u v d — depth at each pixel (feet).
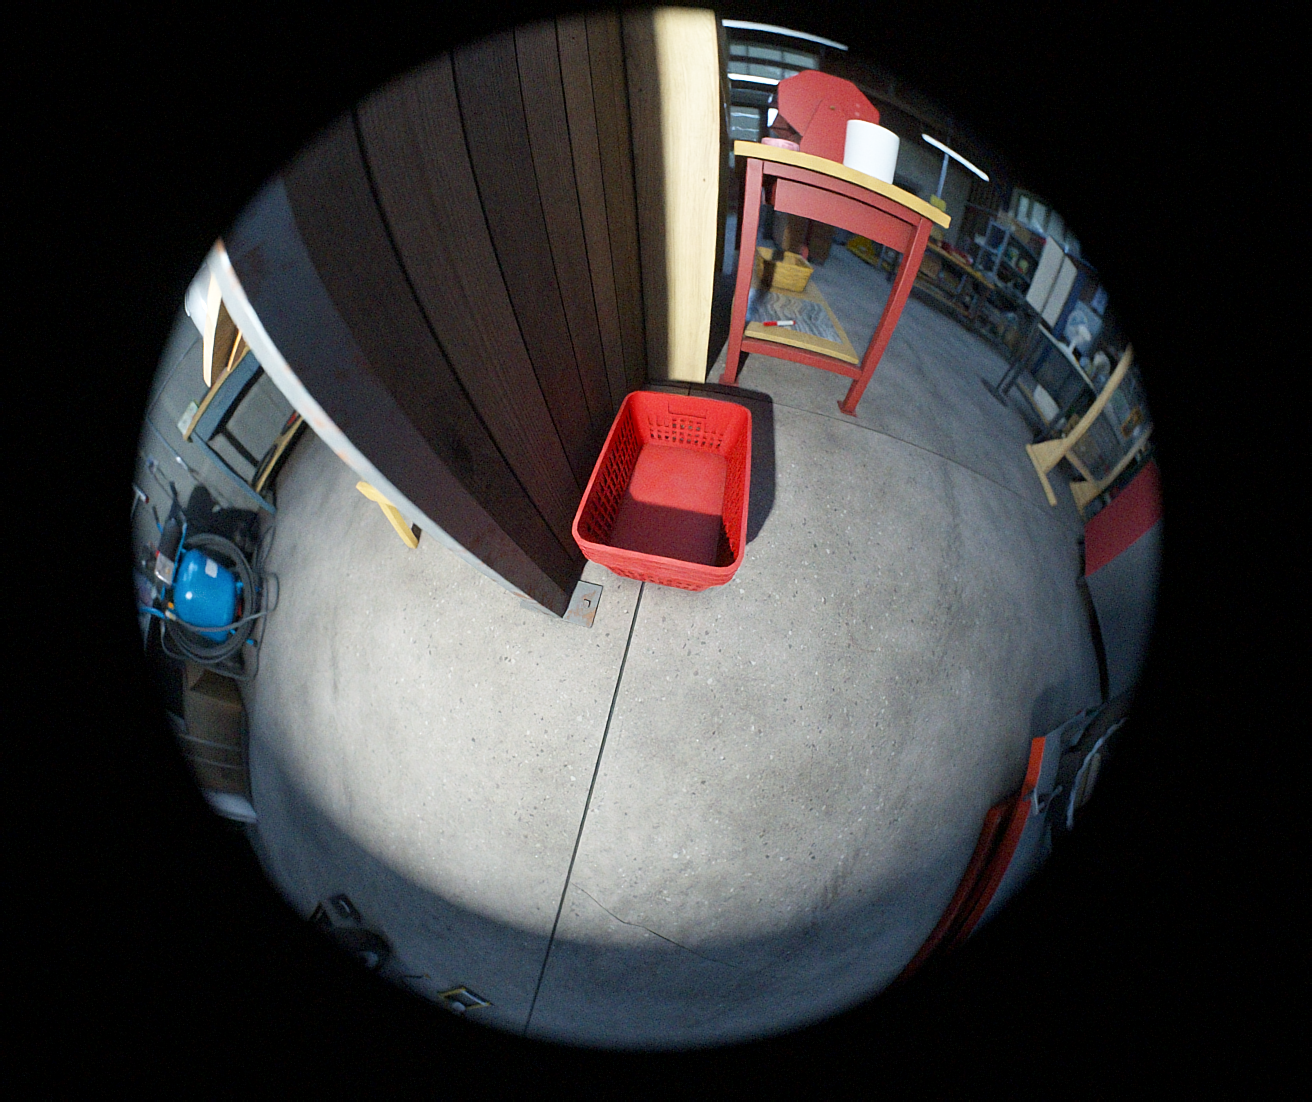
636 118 0.803
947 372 3.722
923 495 2.388
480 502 1.038
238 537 2.171
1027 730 0.949
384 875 0.773
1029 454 2.708
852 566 2.113
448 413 0.778
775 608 2.018
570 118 0.486
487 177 0.444
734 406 2.015
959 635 1.700
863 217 1.182
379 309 0.411
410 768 1.463
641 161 1.176
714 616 2.024
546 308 1.101
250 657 1.623
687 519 2.140
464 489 0.924
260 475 2.567
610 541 2.090
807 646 1.871
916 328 4.683
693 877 1.139
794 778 1.446
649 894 1.074
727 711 1.720
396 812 1.224
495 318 0.829
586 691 1.826
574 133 0.584
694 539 2.066
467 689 1.818
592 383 1.832
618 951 0.731
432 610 2.106
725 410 2.062
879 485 2.461
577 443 1.818
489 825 1.317
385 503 1.830
